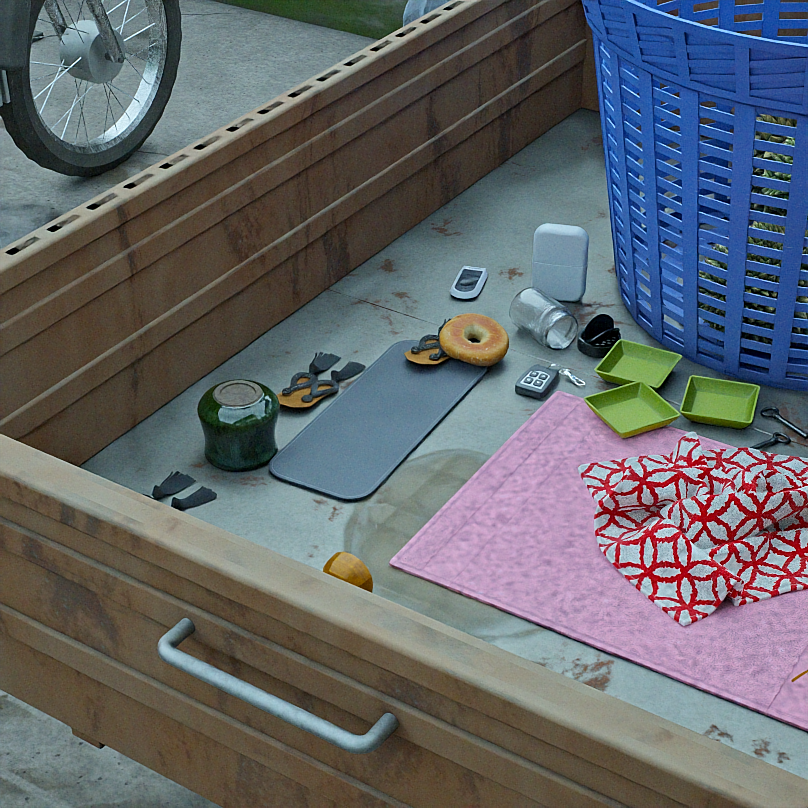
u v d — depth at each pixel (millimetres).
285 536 1762
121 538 1303
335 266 2217
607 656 1597
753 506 1687
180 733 1409
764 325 1976
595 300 2187
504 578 1692
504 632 1628
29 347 1738
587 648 1607
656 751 1083
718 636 1614
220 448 1850
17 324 1703
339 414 1952
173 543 1274
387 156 2246
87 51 3624
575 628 1626
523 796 1183
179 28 3880
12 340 1704
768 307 1965
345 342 2101
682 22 1730
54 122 4079
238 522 1784
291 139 2036
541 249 2146
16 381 1737
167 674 1376
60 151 3659
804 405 1968
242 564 1252
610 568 1704
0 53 3255
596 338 2057
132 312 1870
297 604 1215
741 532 1693
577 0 2587
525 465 1861
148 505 1316
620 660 1592
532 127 2599
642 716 1110
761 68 1714
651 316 2081
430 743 1207
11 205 3689
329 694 1249
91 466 1875
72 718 1504
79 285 1769
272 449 1876
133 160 3886
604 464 1854
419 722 1202
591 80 2695
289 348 2090
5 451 1382
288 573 1242
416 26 2226
